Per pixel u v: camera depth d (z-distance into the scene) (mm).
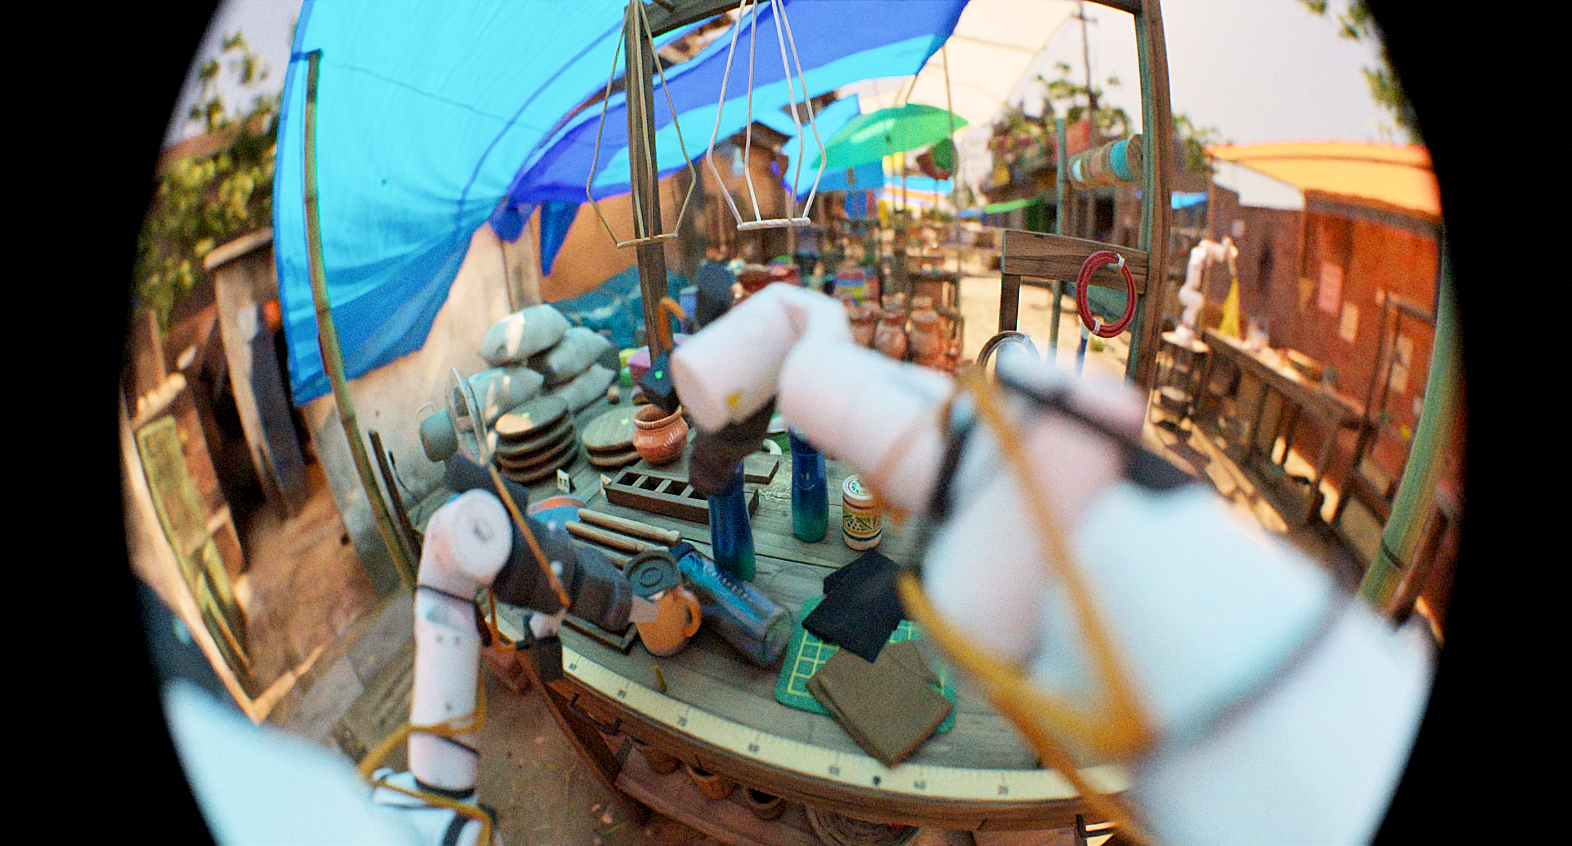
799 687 477
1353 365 1115
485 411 1145
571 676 481
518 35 909
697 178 4785
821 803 442
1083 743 73
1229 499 1686
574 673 479
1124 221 6127
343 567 1575
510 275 2385
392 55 586
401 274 1435
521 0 756
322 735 662
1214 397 3031
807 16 1450
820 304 314
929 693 439
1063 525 130
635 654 525
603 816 876
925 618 162
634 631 545
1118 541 104
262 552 1399
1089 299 936
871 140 3781
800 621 572
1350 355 1148
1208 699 53
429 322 1752
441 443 775
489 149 1543
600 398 1772
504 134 1512
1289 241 1886
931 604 167
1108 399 119
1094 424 122
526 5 791
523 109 1429
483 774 885
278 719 546
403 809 147
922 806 340
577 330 1657
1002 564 144
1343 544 879
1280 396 1757
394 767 753
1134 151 585
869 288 4459
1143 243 609
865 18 1544
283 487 1775
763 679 494
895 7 1458
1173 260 4500
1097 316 6622
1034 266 696
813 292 4624
